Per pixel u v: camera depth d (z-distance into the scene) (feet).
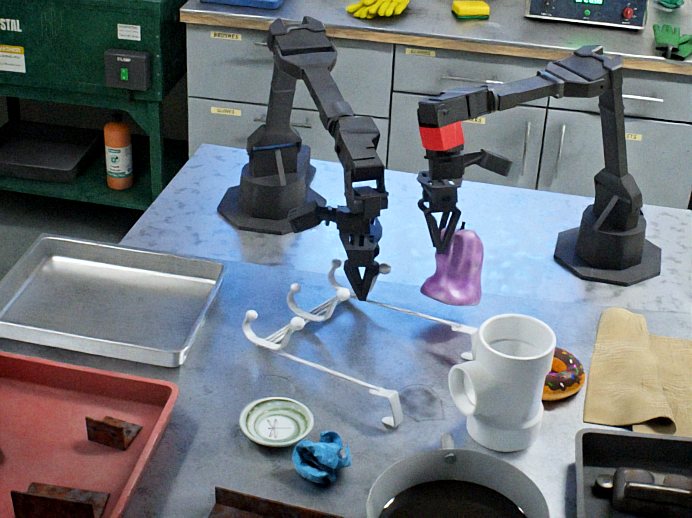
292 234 6.280
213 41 9.365
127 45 9.600
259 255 6.026
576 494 3.812
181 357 4.573
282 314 5.069
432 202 4.895
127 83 9.589
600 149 9.299
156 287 5.176
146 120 9.952
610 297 5.835
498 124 9.329
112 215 11.383
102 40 9.613
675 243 6.457
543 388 4.504
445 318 5.134
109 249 5.296
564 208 6.819
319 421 4.336
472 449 4.229
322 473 3.922
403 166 9.612
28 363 4.323
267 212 6.356
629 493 3.827
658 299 5.836
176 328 4.863
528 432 4.210
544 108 9.231
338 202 6.702
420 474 3.908
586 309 5.277
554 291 5.866
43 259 5.300
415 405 4.482
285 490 3.926
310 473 3.933
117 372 4.525
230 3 9.371
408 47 9.152
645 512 3.852
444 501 3.832
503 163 4.997
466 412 4.148
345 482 3.995
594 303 5.769
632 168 9.332
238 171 7.008
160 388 4.269
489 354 4.080
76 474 3.876
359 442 4.227
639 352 4.814
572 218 6.696
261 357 4.728
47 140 11.504
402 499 3.830
